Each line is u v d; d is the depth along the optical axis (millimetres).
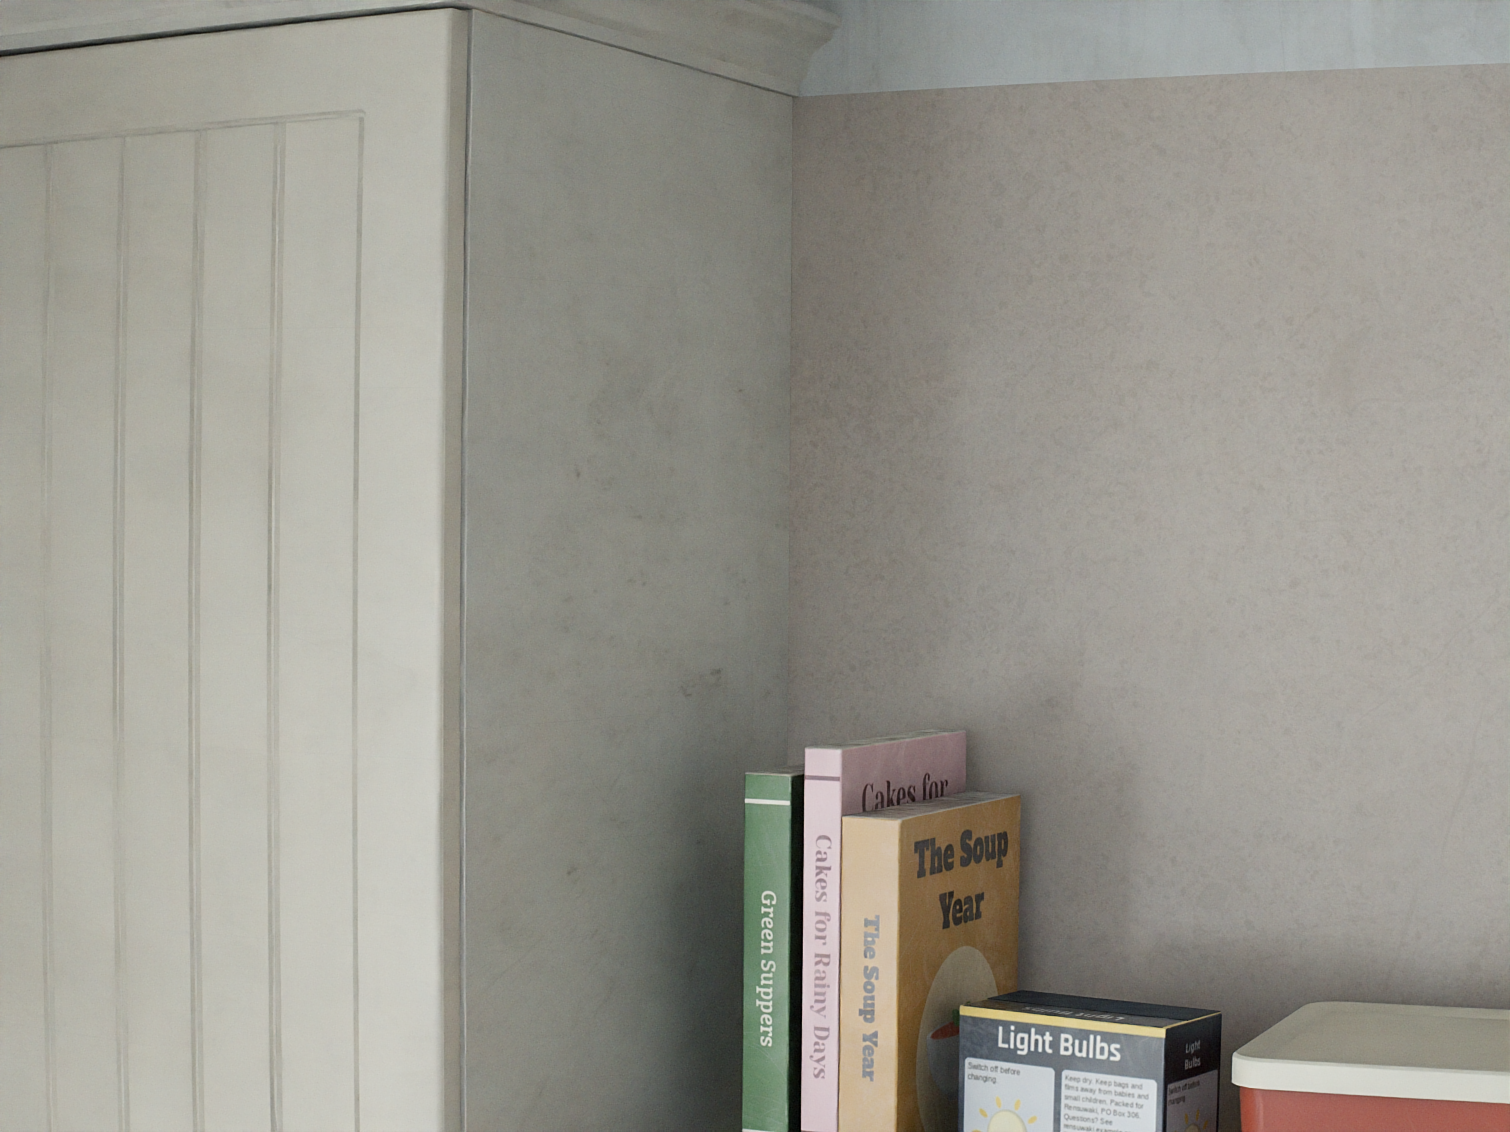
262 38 1508
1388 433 1624
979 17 1733
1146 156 1686
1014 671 1727
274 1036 1514
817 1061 1574
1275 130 1651
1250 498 1661
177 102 1533
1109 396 1699
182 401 1533
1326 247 1639
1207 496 1673
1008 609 1729
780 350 1779
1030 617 1722
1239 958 1666
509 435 1513
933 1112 1596
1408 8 1615
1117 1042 1510
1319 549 1643
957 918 1619
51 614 1575
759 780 1588
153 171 1541
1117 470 1697
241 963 1520
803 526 1788
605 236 1594
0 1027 1598
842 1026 1567
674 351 1664
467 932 1484
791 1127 1586
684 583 1678
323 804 1495
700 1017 1703
